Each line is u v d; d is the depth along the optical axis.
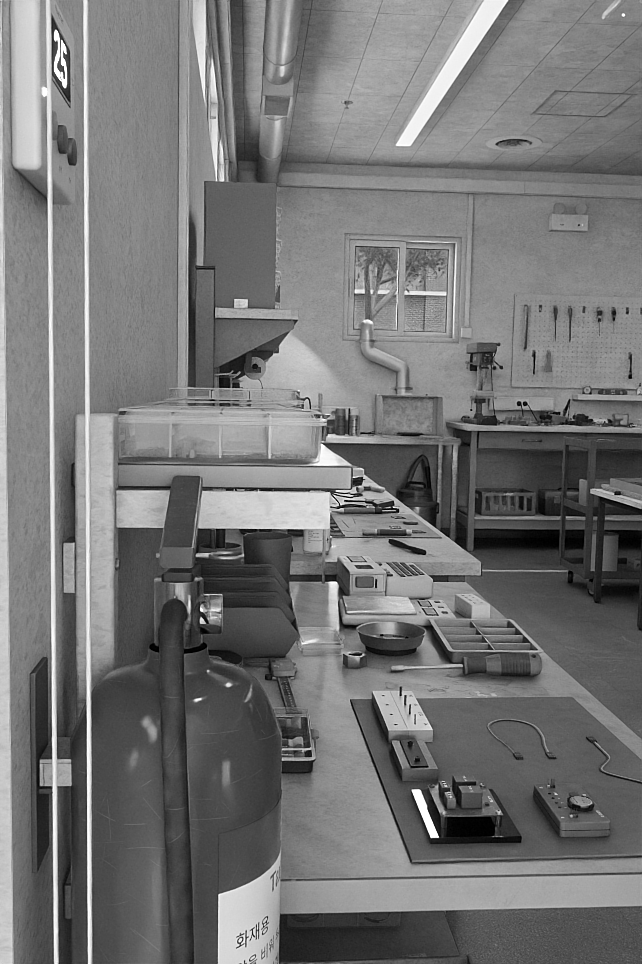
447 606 1.673
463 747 1.059
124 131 1.091
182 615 0.609
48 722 0.706
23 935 0.633
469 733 1.103
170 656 0.587
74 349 0.794
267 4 3.781
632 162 6.936
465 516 7.002
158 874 0.608
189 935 0.589
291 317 2.052
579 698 1.247
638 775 0.991
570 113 5.746
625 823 0.879
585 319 7.399
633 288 7.425
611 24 4.358
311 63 4.959
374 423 7.379
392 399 7.054
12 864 0.601
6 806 0.595
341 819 0.883
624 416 6.965
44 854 0.678
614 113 5.736
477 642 1.490
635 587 5.695
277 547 1.838
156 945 0.613
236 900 0.627
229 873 0.622
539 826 0.870
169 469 0.779
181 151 1.895
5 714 0.589
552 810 0.872
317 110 5.794
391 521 2.725
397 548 2.280
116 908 0.616
